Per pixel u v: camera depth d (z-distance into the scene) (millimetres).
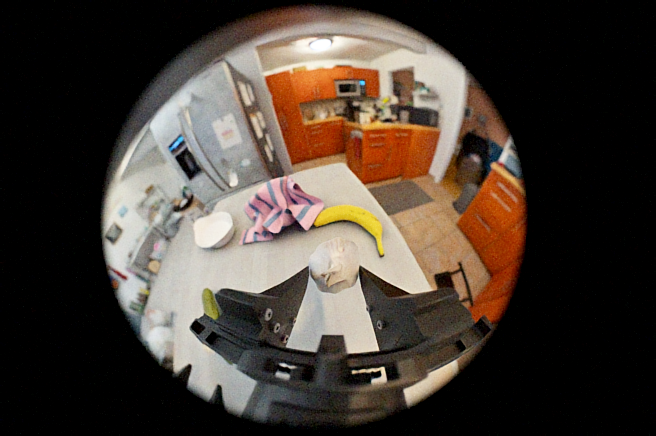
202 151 639
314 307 176
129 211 982
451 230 960
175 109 370
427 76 681
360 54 1120
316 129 2279
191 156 760
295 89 1749
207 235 347
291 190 289
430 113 935
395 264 193
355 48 916
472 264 623
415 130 1104
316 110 2394
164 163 2069
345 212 265
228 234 305
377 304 63
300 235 285
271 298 54
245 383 78
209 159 779
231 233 321
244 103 646
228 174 923
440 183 1509
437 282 701
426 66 560
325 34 477
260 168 964
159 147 1669
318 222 276
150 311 523
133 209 1106
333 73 1543
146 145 1045
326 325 152
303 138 2396
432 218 1147
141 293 839
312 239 271
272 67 1363
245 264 256
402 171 1615
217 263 269
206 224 377
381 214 277
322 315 164
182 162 726
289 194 332
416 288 152
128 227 927
